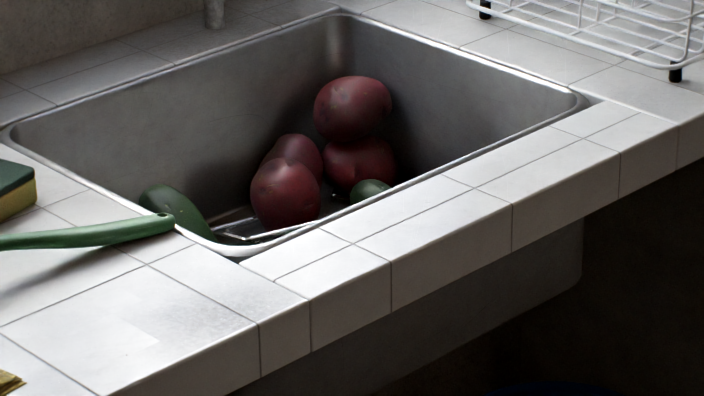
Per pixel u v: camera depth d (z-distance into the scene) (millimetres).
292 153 1976
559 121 1752
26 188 1593
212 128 1950
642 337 2392
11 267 1502
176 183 1939
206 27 1991
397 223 1563
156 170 1913
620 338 2422
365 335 1652
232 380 1411
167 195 1775
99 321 1420
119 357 1371
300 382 1609
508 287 1784
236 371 1411
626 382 2440
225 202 1999
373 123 1983
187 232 1554
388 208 1589
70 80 1865
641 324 2385
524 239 1622
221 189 1988
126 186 1890
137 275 1487
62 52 1927
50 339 1396
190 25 2000
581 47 1924
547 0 2055
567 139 1714
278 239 1540
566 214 1656
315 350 1470
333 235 1545
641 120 1751
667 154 1742
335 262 1501
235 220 1990
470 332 1763
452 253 1555
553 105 1839
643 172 1723
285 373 1591
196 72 1909
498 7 2037
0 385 1328
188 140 1931
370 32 2008
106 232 1516
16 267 1502
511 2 1971
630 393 2442
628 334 2409
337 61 2046
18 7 1869
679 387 2371
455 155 1971
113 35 1968
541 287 1823
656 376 2396
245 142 1992
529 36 1955
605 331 2439
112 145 1859
